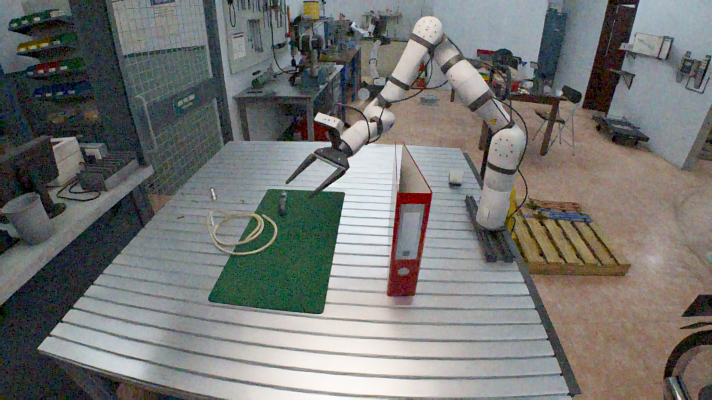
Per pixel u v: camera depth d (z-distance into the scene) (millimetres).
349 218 1142
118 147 1221
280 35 3093
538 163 3383
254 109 2727
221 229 1080
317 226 1094
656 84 3770
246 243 1013
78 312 735
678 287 1722
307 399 595
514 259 952
